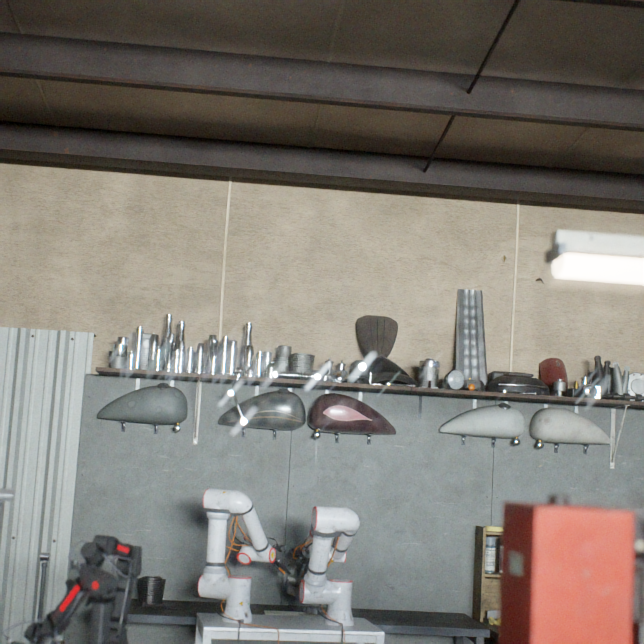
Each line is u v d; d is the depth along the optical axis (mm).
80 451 6237
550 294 6837
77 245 6574
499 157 6627
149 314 6572
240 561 5658
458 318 6699
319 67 5488
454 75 5555
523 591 2279
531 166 6765
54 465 6246
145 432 6286
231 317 6623
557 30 5001
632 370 6834
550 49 5189
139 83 5318
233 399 6360
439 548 6374
